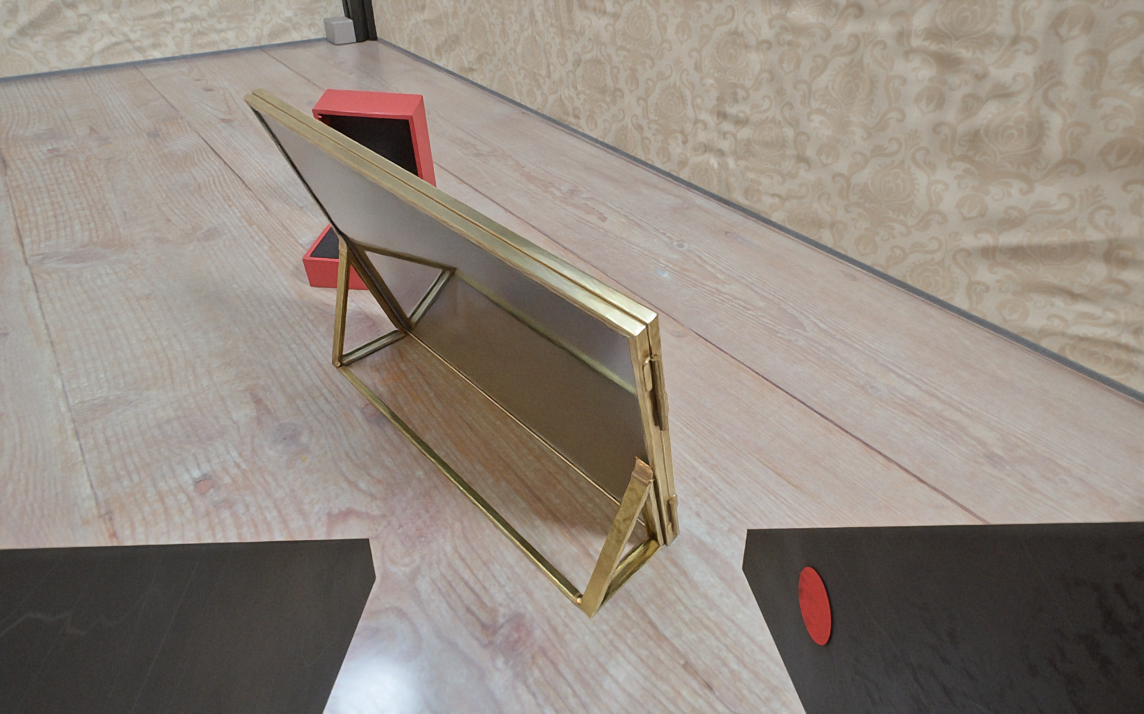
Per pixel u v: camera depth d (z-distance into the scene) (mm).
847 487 257
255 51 732
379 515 237
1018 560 51
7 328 315
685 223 435
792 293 370
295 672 88
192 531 228
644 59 464
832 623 86
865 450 274
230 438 264
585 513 242
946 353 330
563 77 544
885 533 72
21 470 247
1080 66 273
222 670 69
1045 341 329
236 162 485
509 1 559
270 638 81
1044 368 324
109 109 564
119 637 53
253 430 268
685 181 482
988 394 306
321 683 97
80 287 346
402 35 740
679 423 282
